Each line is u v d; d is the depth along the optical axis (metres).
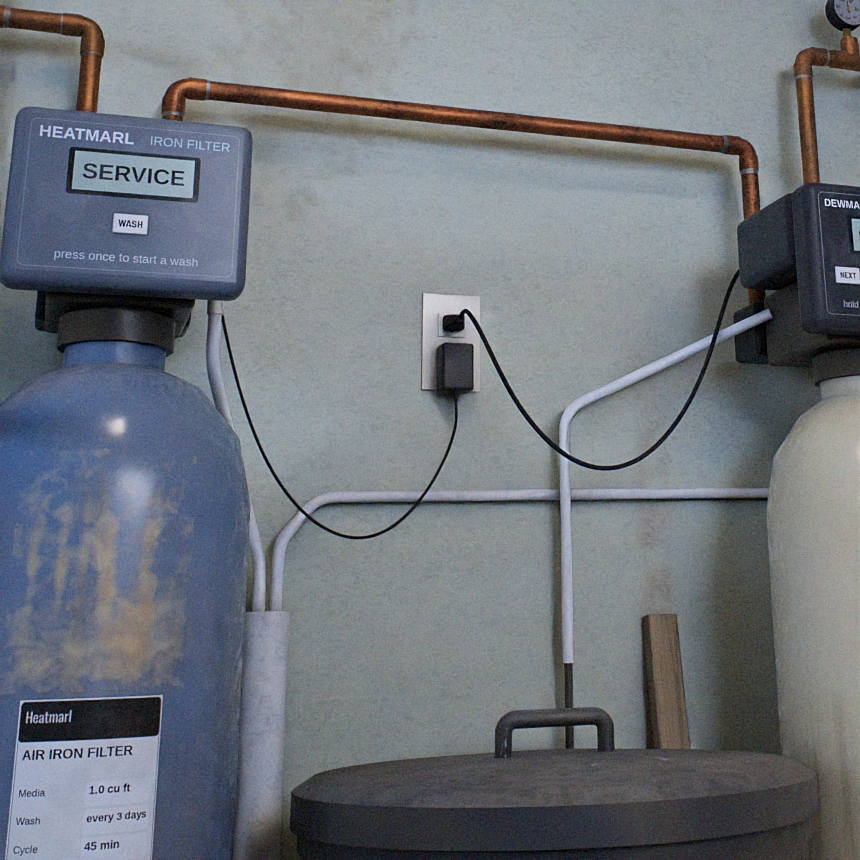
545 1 1.867
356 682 1.524
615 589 1.658
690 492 1.709
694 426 1.758
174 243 1.289
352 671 1.526
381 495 1.576
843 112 1.986
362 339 1.641
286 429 1.579
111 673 1.134
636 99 1.872
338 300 1.645
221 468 1.257
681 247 1.828
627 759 1.249
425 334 1.665
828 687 1.428
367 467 1.598
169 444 1.219
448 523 1.612
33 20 1.543
